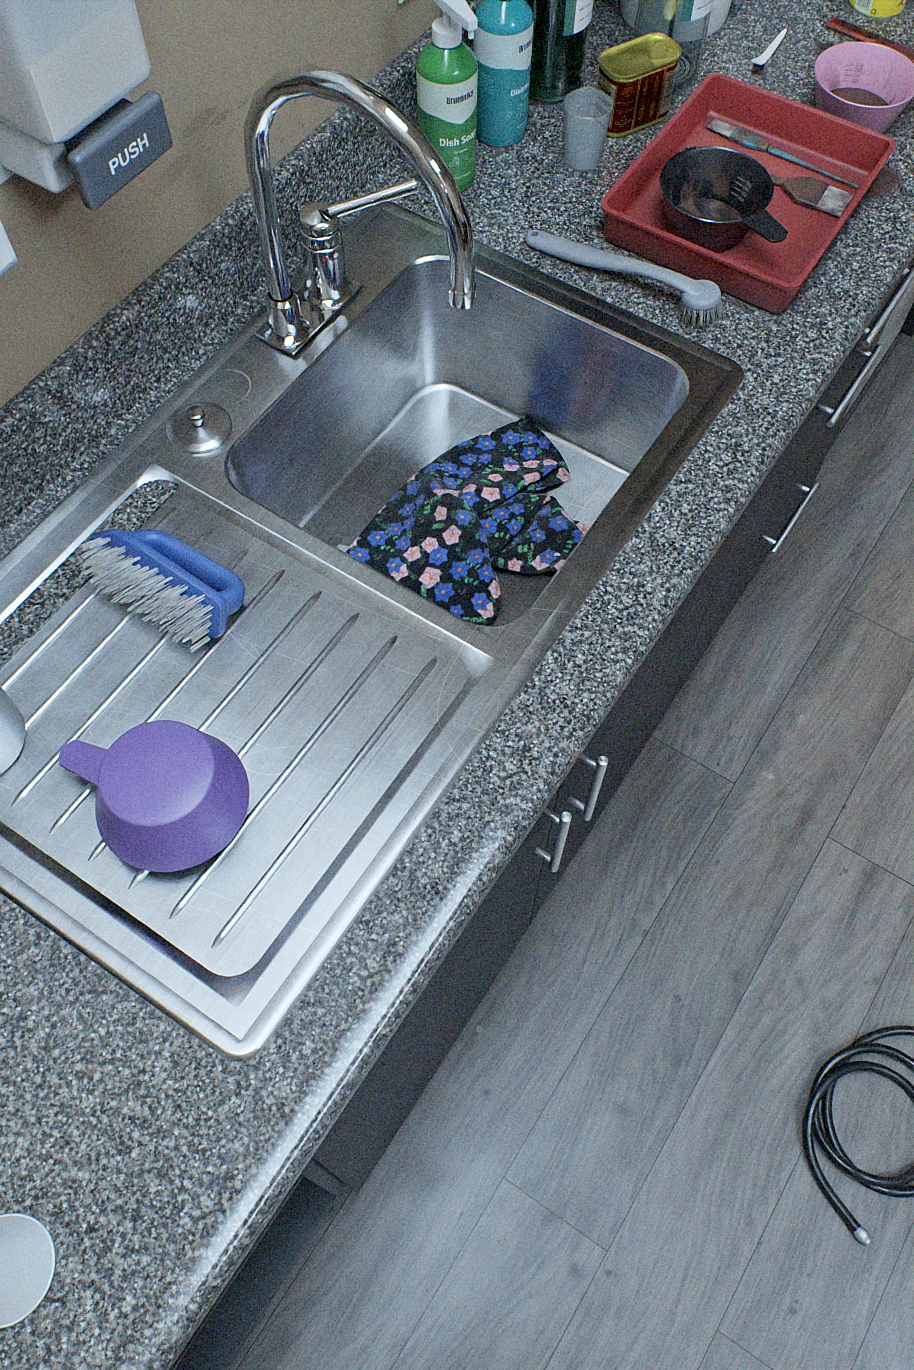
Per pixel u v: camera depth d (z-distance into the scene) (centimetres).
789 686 205.6
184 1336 77.8
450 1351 155.2
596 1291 158.8
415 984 89.1
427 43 131.0
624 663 102.8
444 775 97.0
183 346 119.3
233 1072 85.6
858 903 186.2
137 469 112.9
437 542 129.7
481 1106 170.5
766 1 152.5
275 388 118.2
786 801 194.8
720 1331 156.6
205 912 91.9
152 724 90.3
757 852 190.3
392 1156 167.0
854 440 233.5
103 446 114.6
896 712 203.2
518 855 122.4
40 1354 76.7
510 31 124.6
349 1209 163.6
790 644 209.9
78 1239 80.0
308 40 115.1
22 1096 84.6
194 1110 84.2
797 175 135.0
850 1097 171.6
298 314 118.5
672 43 134.6
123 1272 79.1
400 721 100.4
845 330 123.0
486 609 126.2
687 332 122.9
